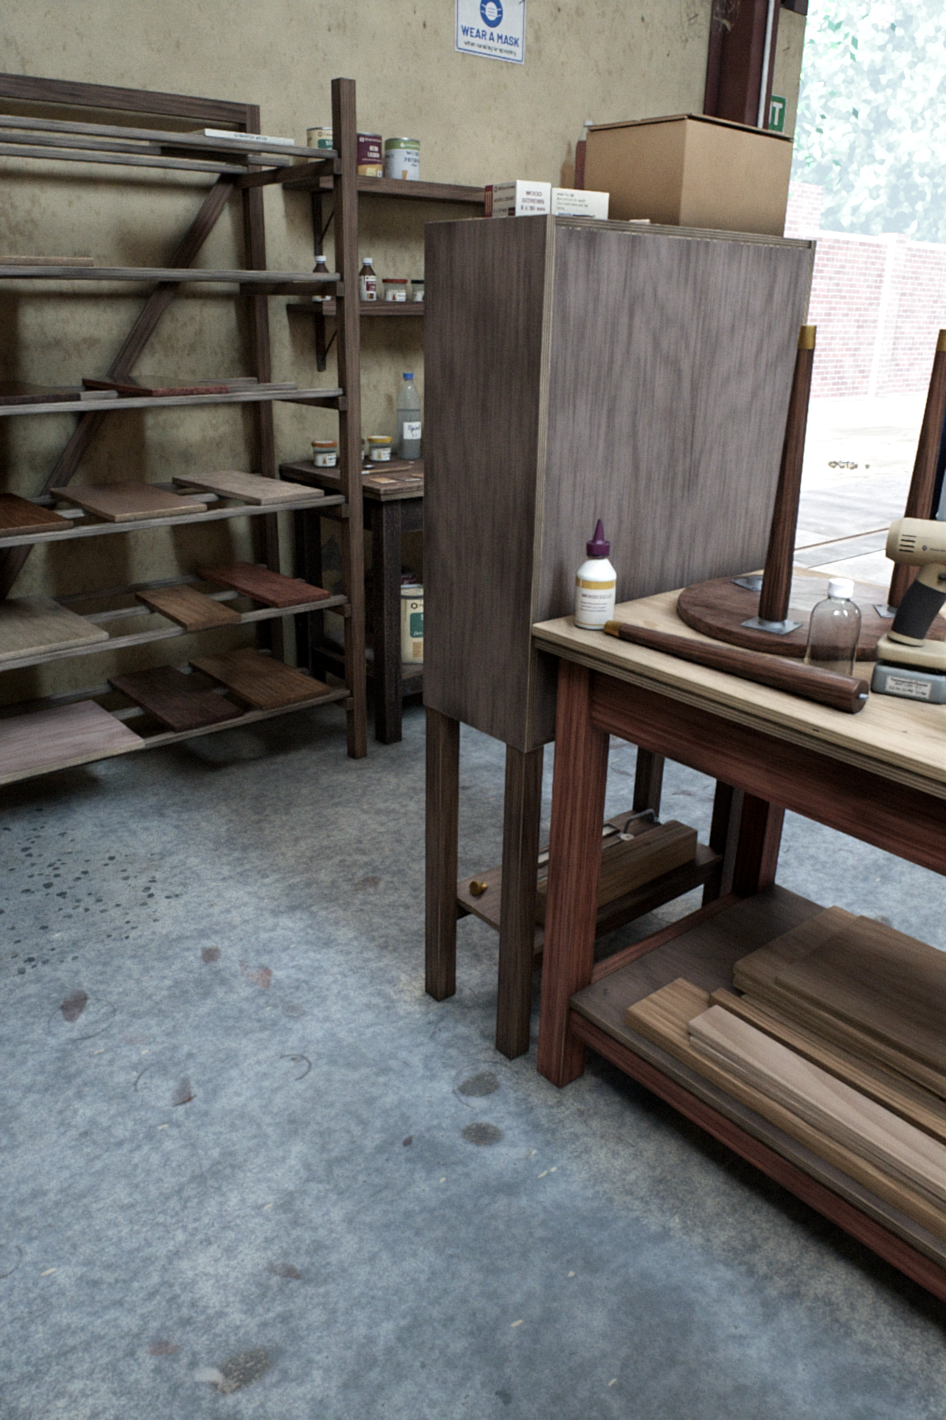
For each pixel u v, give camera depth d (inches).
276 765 119.56
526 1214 61.03
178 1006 78.59
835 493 301.32
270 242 118.91
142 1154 64.77
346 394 106.16
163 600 109.02
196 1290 55.77
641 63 146.07
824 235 574.36
